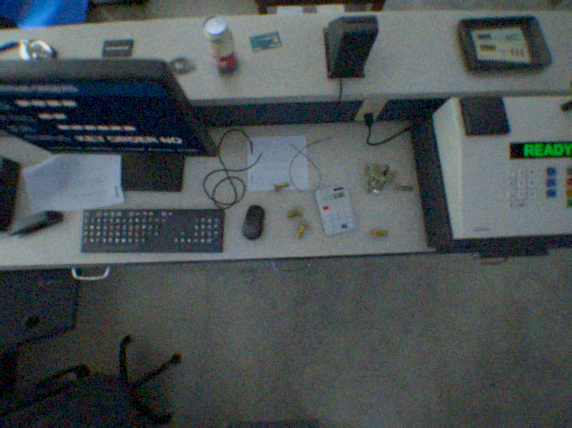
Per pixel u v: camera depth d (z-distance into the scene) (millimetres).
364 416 1423
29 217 703
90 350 1500
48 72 367
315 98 648
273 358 1488
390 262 1595
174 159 769
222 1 2013
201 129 540
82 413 1024
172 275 1586
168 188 751
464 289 1559
